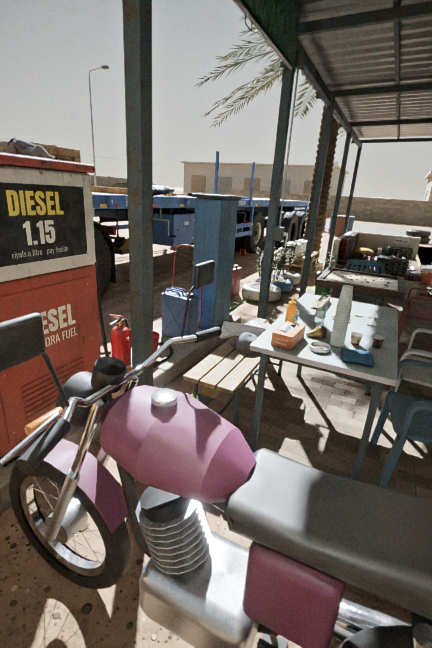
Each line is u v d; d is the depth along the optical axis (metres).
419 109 5.288
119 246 5.086
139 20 1.294
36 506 1.478
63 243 1.769
